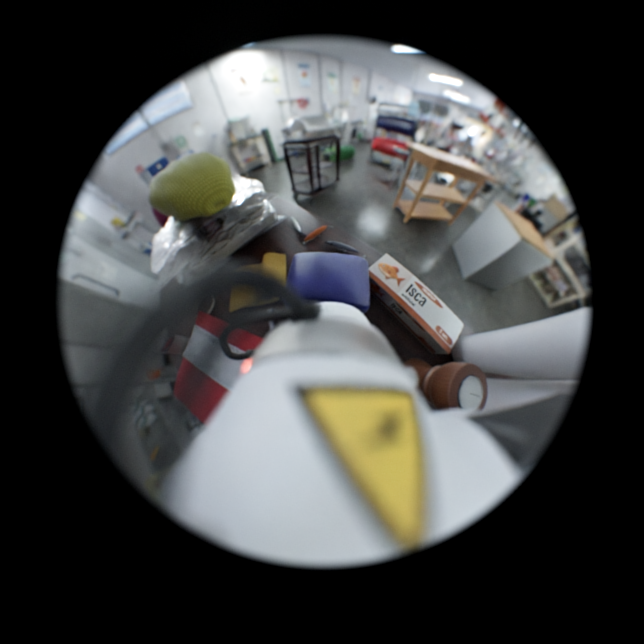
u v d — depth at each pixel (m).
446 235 1.530
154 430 0.386
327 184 1.731
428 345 0.189
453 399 0.085
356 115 3.017
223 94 0.988
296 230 0.317
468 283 1.222
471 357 0.144
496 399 0.098
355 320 0.052
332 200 1.863
